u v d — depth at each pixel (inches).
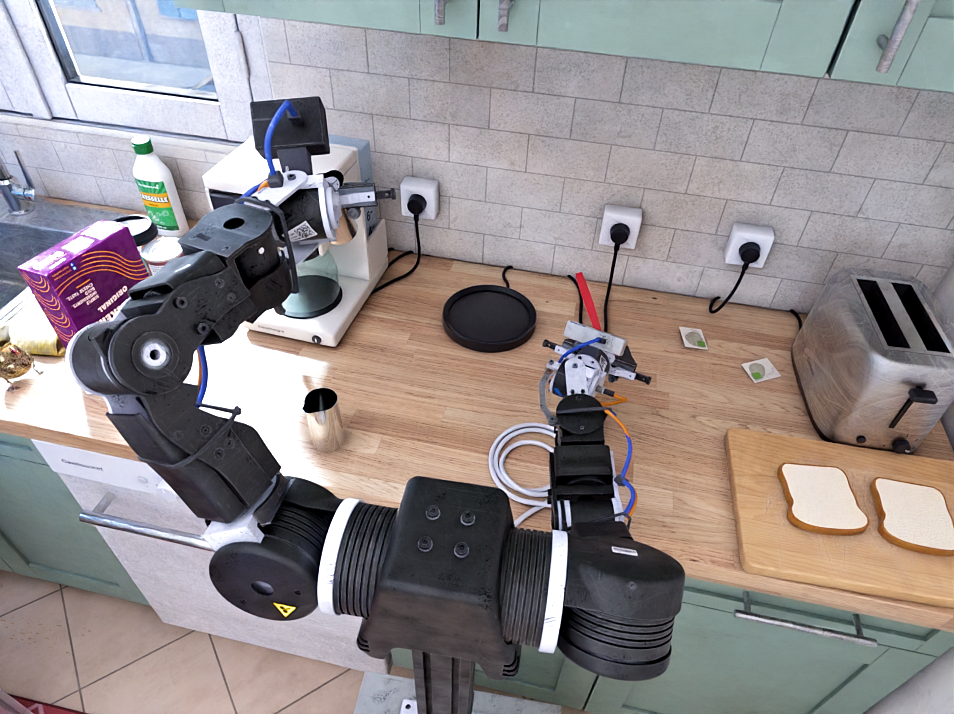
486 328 47.15
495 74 43.28
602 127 44.17
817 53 27.41
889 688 42.43
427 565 19.87
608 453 31.67
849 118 40.46
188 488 20.01
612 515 29.11
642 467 39.16
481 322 47.62
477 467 38.71
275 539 20.95
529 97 43.84
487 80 43.67
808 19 26.65
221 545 21.16
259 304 22.06
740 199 45.56
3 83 52.79
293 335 45.74
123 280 42.23
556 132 45.10
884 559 34.20
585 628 20.66
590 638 20.53
